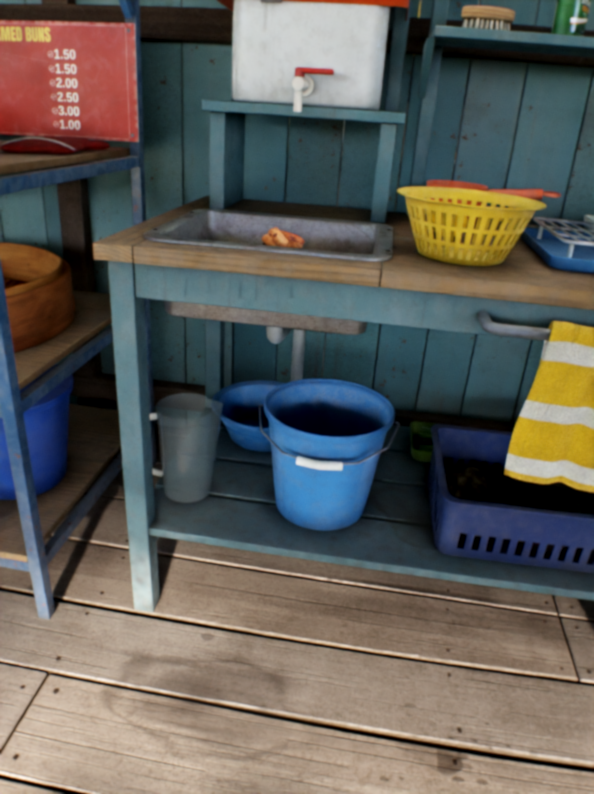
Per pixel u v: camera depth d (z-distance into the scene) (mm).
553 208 1445
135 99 1303
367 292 879
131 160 1321
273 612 1254
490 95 1363
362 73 1101
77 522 1276
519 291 826
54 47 1281
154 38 1379
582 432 841
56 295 1222
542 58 1277
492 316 865
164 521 1160
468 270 876
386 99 1262
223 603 1268
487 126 1392
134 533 1142
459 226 860
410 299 873
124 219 1622
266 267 868
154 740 979
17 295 1121
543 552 1085
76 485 1346
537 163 1408
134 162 1338
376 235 1159
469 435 1308
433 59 1197
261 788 919
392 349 1663
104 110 1323
